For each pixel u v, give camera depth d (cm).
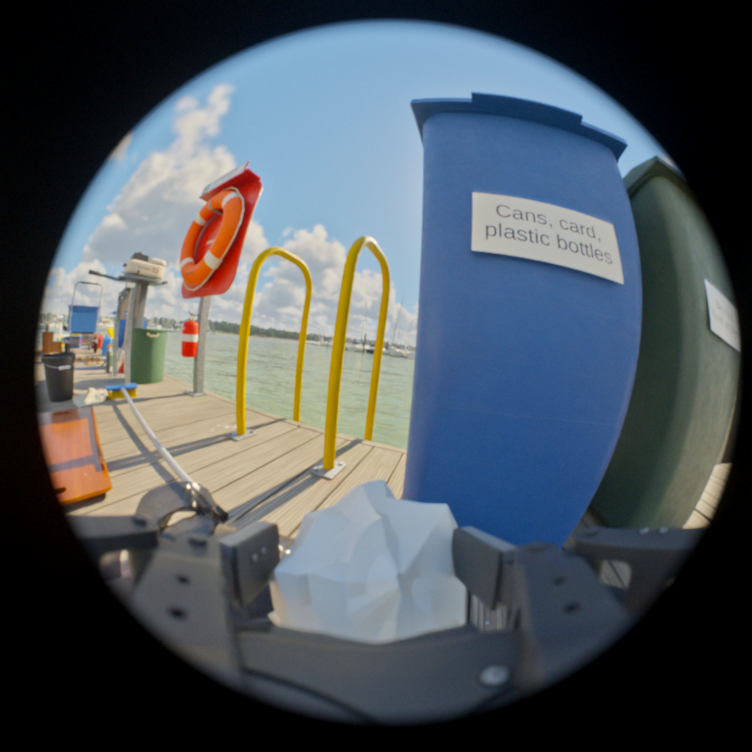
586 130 16.4
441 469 35.2
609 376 25.6
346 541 7.1
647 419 30.9
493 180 27.5
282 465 66.7
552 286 27.4
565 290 26.8
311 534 7.0
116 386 68.6
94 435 31.1
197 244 112.4
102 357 140.1
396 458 85.8
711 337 14.0
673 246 17.4
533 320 29.0
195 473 47.6
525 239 26.9
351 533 7.4
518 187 26.4
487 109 23.2
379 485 10.4
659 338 27.9
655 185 14.8
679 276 18.2
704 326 14.8
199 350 115.3
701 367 16.2
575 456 28.3
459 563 6.8
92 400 50.8
